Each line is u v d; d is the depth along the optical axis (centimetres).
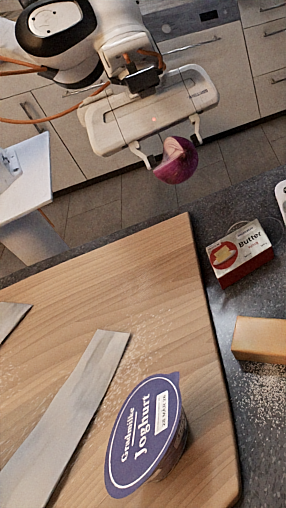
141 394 39.3
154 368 47.7
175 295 55.3
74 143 182.1
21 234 104.2
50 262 64.7
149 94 53.0
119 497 34.9
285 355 45.7
